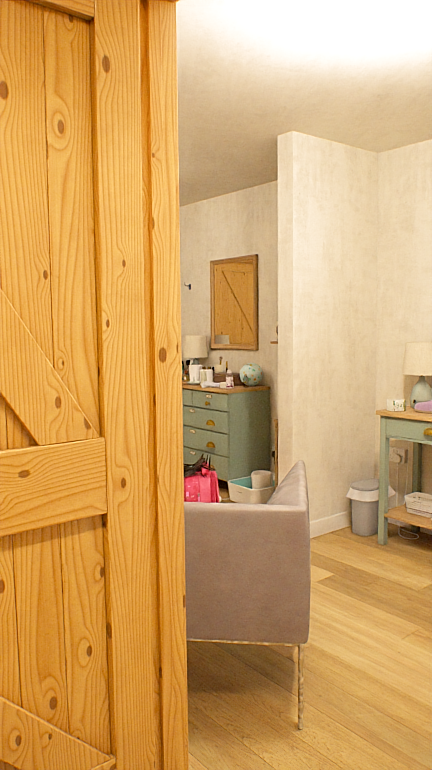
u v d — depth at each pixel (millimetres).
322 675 2234
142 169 1421
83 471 1323
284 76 2628
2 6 1163
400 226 3752
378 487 3694
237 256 4971
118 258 1342
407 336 3769
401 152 3707
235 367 5087
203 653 2399
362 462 3956
